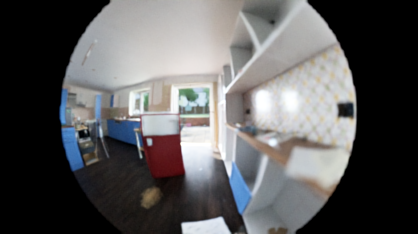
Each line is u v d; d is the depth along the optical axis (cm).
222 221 34.5
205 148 248.1
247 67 57.5
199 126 678.0
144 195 53.5
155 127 104.0
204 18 65.4
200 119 695.6
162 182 92.0
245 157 95.1
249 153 95.1
